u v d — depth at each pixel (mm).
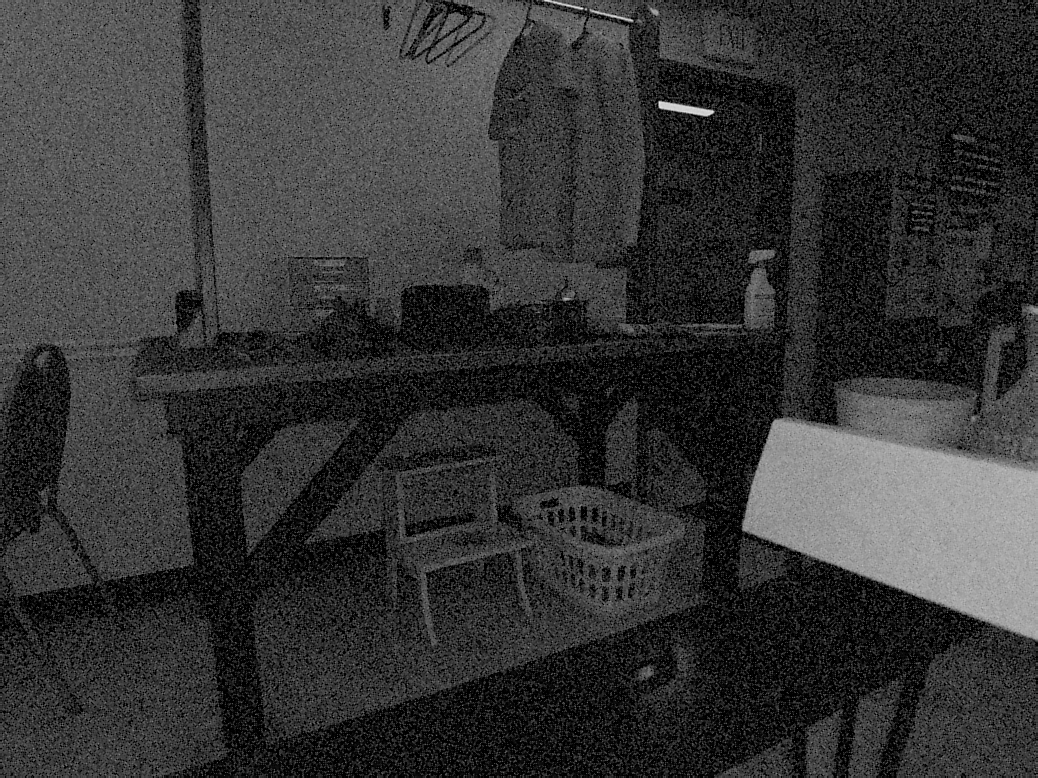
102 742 1528
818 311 3803
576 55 2196
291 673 1832
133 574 2212
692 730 1583
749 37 3195
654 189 2355
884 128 3896
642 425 3234
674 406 2020
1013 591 553
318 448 2475
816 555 714
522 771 1455
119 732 1566
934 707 1633
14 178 1899
